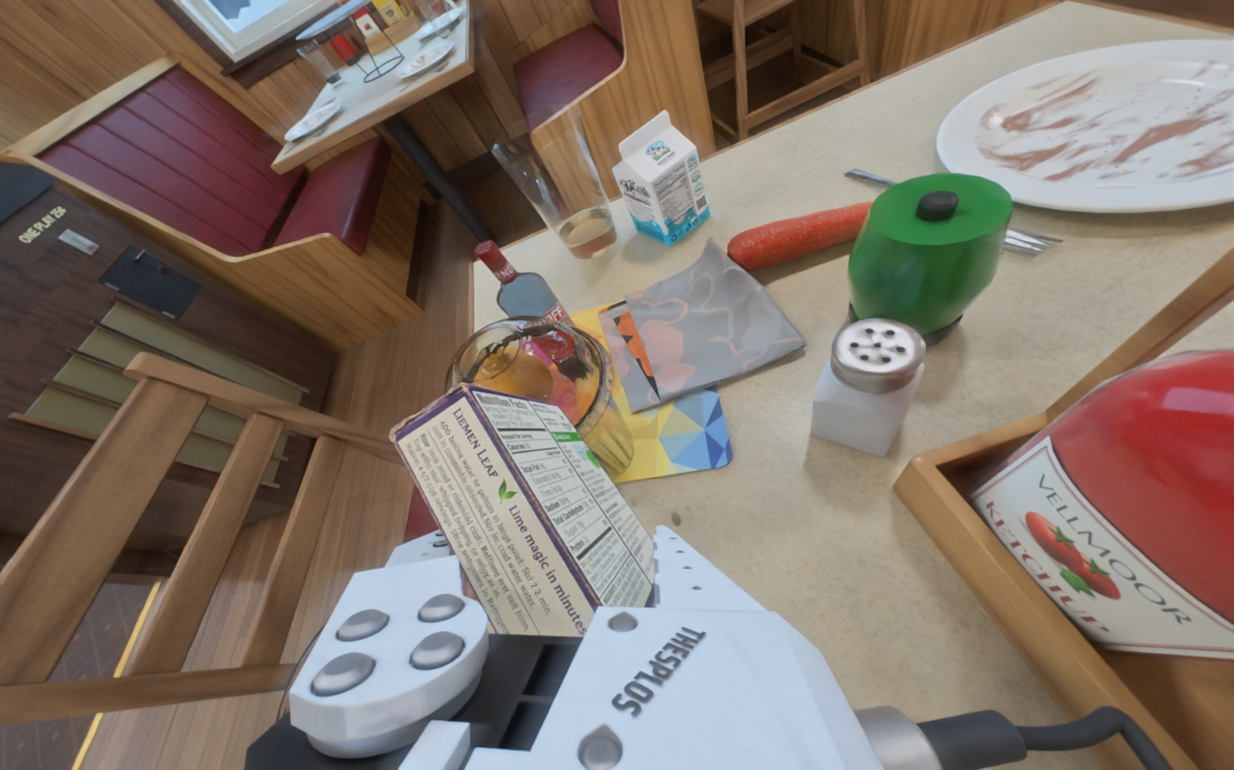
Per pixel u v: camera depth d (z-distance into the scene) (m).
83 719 1.314
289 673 0.529
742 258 0.359
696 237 0.440
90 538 0.439
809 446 0.283
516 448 0.111
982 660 0.201
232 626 1.314
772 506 0.271
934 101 0.430
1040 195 0.306
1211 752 0.161
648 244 0.462
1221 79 0.316
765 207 0.429
